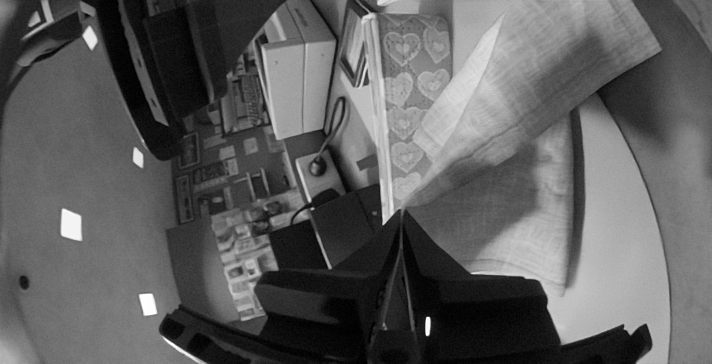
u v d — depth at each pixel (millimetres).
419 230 95
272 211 2823
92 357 585
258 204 2926
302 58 340
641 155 57
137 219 1891
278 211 2849
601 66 61
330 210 340
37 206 554
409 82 162
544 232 106
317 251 375
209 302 2310
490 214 123
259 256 2669
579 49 66
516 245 123
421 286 65
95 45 1215
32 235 463
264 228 2695
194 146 3453
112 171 1588
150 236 2069
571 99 76
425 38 144
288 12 347
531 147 103
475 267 145
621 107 62
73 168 998
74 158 1020
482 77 96
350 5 229
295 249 369
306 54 336
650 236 53
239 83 4006
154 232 2189
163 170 2882
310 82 400
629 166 64
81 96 1104
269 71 336
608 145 74
